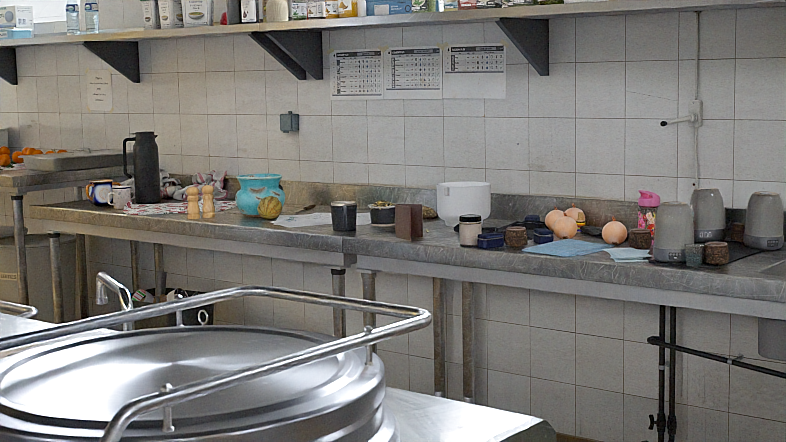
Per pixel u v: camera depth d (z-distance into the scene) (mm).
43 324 2631
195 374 1678
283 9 4577
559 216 3929
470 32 4337
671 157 3869
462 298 4391
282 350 1825
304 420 1506
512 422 1825
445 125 4464
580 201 4070
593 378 4168
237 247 4312
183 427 1458
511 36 3936
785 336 3056
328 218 4431
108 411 1521
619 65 3954
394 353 4773
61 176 5260
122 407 1390
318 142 4910
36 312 2770
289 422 1490
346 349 1695
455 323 4547
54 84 6097
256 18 4709
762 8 3610
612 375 4116
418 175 4580
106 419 1475
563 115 4120
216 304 5462
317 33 4797
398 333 1791
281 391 1601
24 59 6249
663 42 3839
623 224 3971
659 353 3919
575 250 3482
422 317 1845
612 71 3974
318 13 4442
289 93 4987
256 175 4657
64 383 1652
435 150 4510
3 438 1471
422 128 4539
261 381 1642
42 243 5464
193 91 5389
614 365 4106
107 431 1372
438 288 4464
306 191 4934
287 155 5039
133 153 5087
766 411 3758
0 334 2536
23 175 5107
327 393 1596
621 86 3958
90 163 5388
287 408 1531
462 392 4566
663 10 3772
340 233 4028
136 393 1588
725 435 3862
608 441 4159
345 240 3899
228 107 5247
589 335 4158
